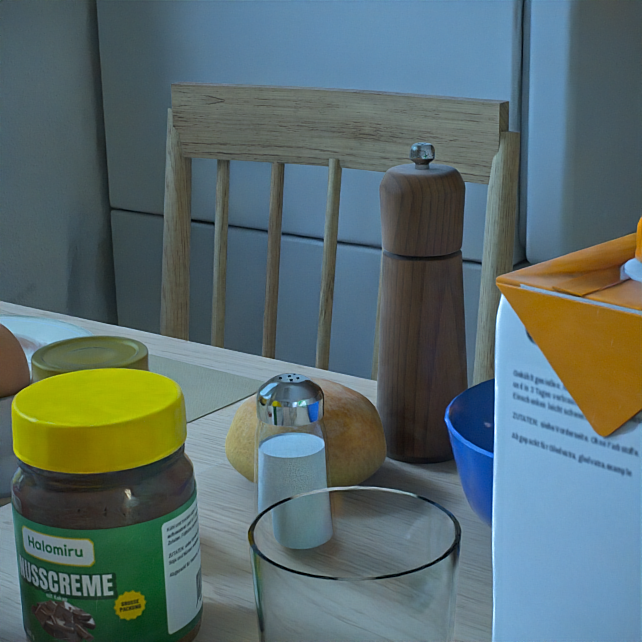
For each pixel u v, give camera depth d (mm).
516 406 344
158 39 1672
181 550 583
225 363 972
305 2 1534
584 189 1434
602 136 1450
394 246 766
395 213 759
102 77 1742
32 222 1725
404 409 786
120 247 1800
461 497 749
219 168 1446
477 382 1312
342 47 1521
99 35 1727
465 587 652
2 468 761
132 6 1683
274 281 1429
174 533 577
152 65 1689
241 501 750
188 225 1474
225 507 743
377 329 1371
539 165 1417
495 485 356
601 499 331
